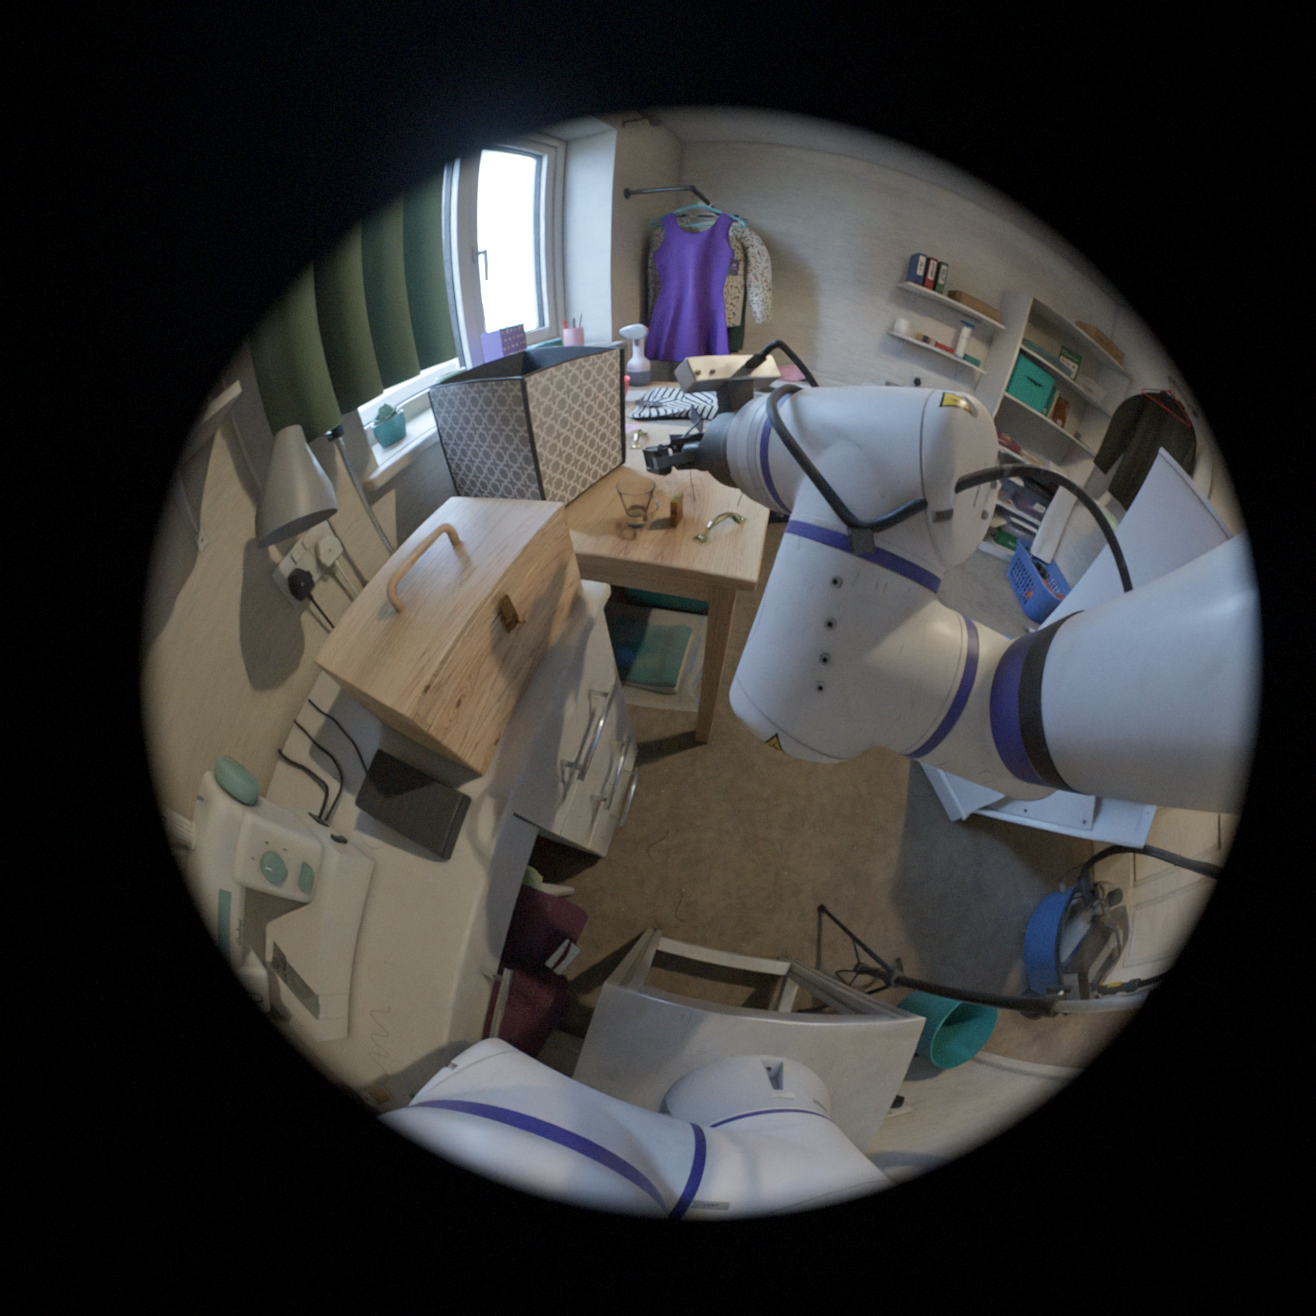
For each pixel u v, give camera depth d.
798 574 0.187
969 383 1.415
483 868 0.318
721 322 1.159
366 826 0.313
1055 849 0.931
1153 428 0.463
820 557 0.176
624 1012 0.282
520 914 0.501
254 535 0.237
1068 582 1.568
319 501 0.236
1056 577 1.647
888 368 1.556
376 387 0.275
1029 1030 0.463
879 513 0.156
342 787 0.325
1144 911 0.396
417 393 0.623
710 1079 0.212
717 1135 0.100
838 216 0.794
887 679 0.176
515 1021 0.328
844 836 1.036
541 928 0.515
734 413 0.257
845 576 0.170
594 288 0.910
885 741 0.200
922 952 0.792
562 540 0.443
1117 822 0.468
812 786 1.130
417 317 0.281
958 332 1.172
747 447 0.221
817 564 0.178
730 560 0.587
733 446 0.236
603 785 0.784
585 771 0.518
